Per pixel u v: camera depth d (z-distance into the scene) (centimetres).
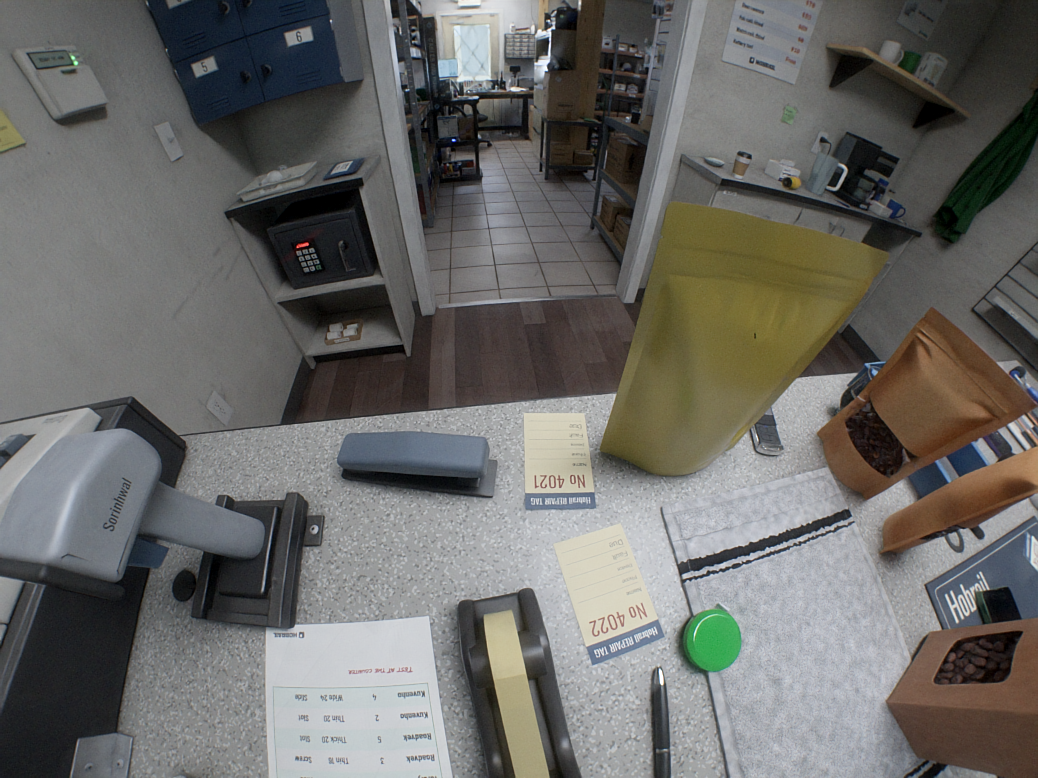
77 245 42.1
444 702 20.5
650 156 132.0
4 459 14.8
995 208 76.1
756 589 24.2
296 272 123.4
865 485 28.0
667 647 22.5
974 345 15.4
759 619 22.6
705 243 15.5
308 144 105.6
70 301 42.2
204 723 17.0
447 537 28.3
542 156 343.2
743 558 25.9
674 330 19.4
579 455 32.9
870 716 15.9
